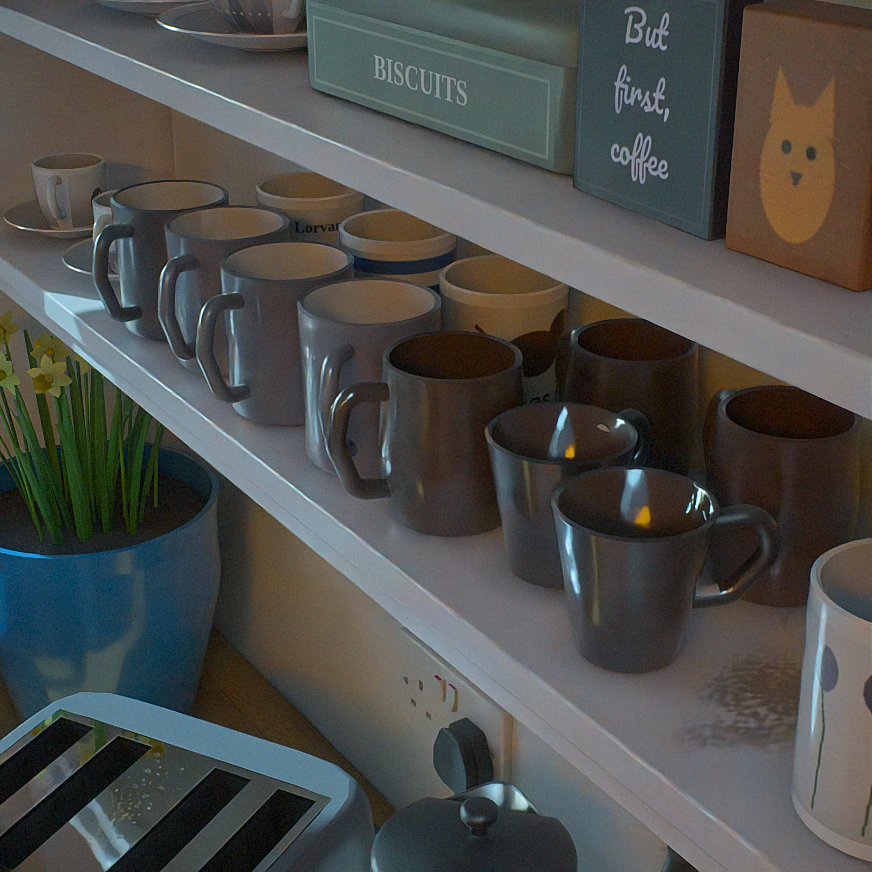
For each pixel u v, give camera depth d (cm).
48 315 115.5
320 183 110.8
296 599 141.6
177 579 131.8
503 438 75.8
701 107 56.5
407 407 77.1
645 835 101.7
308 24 80.7
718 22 54.7
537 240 60.3
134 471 130.2
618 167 61.6
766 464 70.2
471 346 82.3
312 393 85.1
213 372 89.3
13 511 137.9
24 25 105.1
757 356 51.2
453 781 116.1
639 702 66.3
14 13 106.3
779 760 62.5
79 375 138.4
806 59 51.7
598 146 62.4
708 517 67.0
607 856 106.3
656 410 79.0
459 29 69.1
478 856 92.2
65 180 124.1
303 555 138.0
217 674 152.1
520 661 69.2
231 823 102.2
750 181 55.1
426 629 78.3
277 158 122.3
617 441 75.4
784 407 75.6
